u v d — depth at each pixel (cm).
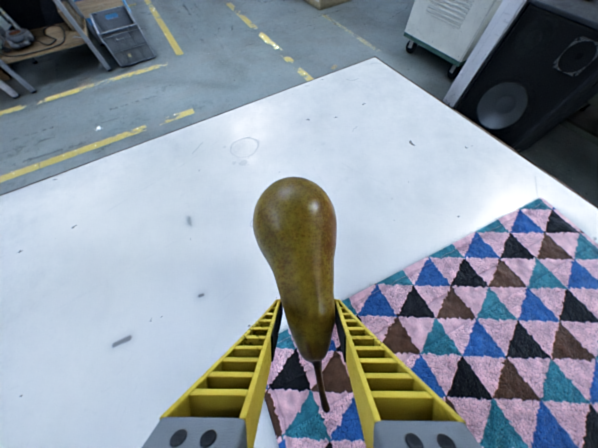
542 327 20.9
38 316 23.1
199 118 154.9
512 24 91.4
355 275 24.2
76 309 23.3
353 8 234.7
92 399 19.6
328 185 30.1
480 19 133.7
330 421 18.1
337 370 19.7
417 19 164.5
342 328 11.6
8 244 27.2
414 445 5.6
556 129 139.5
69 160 138.8
